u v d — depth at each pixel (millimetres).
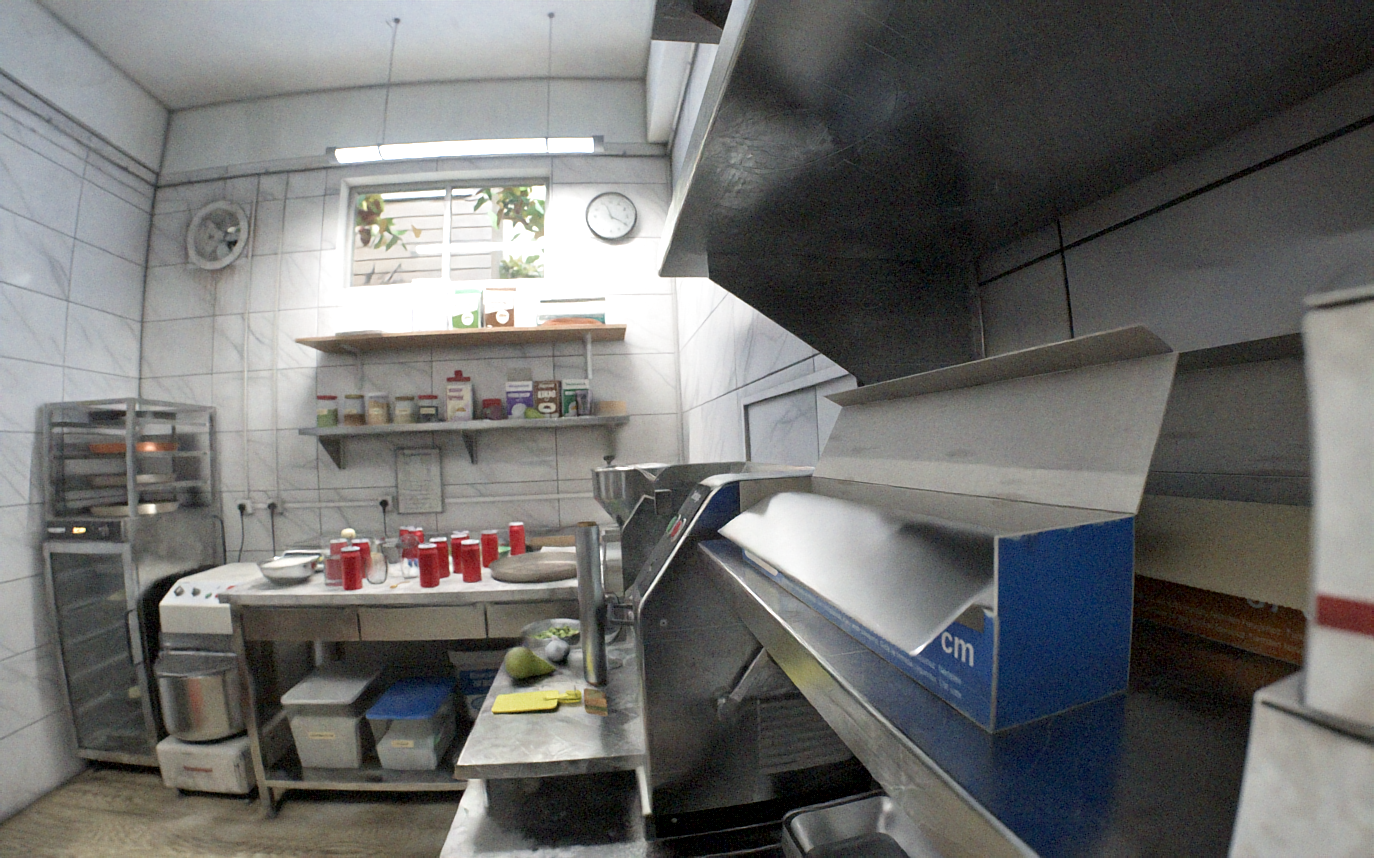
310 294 2464
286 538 2407
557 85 2685
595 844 624
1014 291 486
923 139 304
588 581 962
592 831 650
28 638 1538
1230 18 170
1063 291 425
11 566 1507
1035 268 456
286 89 2419
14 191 1497
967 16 198
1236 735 129
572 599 1843
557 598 1837
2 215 1457
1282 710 66
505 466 2588
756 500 479
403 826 1695
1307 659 56
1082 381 228
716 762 617
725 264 509
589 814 687
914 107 270
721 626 624
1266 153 242
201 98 2318
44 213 1659
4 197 1455
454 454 2553
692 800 611
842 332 524
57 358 1782
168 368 2329
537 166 2657
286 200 2451
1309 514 176
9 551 1505
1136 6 176
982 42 213
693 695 616
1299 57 181
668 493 730
